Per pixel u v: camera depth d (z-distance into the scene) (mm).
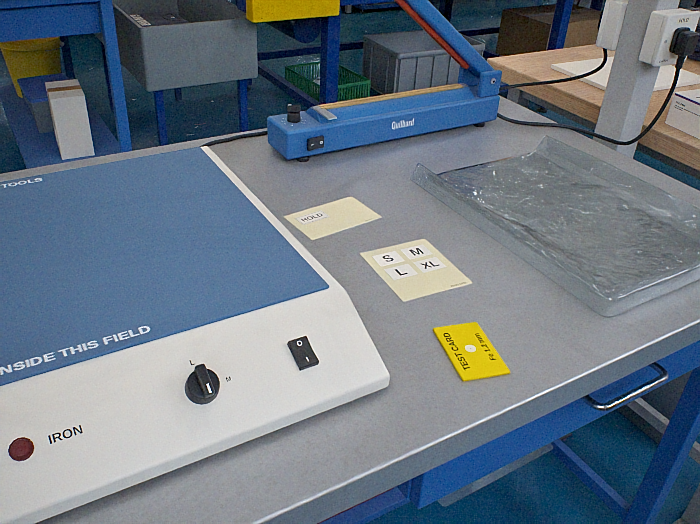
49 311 622
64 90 2442
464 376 670
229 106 3516
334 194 999
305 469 569
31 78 2815
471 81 1273
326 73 2832
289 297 660
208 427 566
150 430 552
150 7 3279
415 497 753
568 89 1417
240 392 591
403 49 3957
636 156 3208
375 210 963
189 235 749
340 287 684
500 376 678
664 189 1069
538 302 790
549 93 1445
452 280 820
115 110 2392
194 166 899
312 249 866
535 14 3932
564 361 702
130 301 641
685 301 806
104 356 580
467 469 767
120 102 2384
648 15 1102
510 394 657
